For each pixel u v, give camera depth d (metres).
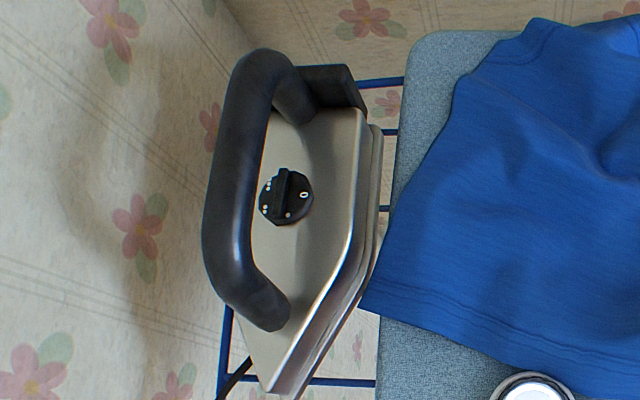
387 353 0.367
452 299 0.359
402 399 0.362
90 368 0.333
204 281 0.483
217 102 0.476
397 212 0.378
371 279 0.377
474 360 0.367
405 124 0.396
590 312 0.351
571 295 0.354
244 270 0.279
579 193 0.363
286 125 0.364
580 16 0.495
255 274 0.290
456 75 0.402
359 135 0.363
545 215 0.377
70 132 0.301
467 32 0.410
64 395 0.309
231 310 0.391
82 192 0.317
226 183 0.267
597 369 0.329
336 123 0.364
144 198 0.384
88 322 0.330
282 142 0.361
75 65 0.299
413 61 0.405
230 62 0.490
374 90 0.626
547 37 0.376
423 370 0.365
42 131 0.279
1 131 0.254
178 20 0.397
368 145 0.384
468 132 0.388
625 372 0.329
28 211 0.275
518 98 0.392
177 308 0.441
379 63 0.574
